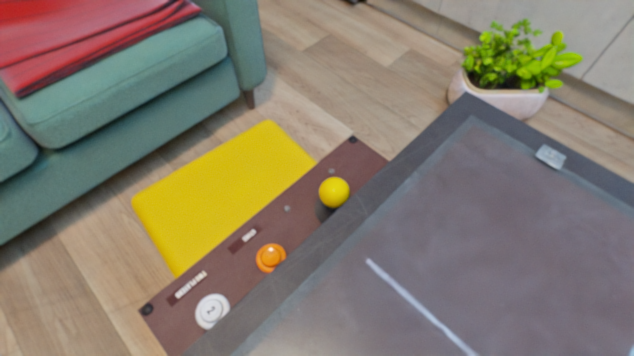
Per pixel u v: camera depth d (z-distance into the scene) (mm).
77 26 849
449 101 1275
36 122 723
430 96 1368
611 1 1021
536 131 416
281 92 1374
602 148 1221
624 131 1258
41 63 764
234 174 601
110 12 885
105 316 888
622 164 1181
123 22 841
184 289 359
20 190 801
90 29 833
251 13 954
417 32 1615
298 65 1471
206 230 540
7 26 832
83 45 802
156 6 876
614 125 1270
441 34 1559
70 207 1070
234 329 287
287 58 1497
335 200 366
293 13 1699
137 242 1005
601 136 1253
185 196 575
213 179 595
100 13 885
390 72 1450
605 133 1262
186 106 1011
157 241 534
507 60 1092
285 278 312
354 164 454
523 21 1007
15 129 720
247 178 597
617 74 1117
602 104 1258
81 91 765
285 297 302
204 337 284
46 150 824
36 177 810
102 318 886
